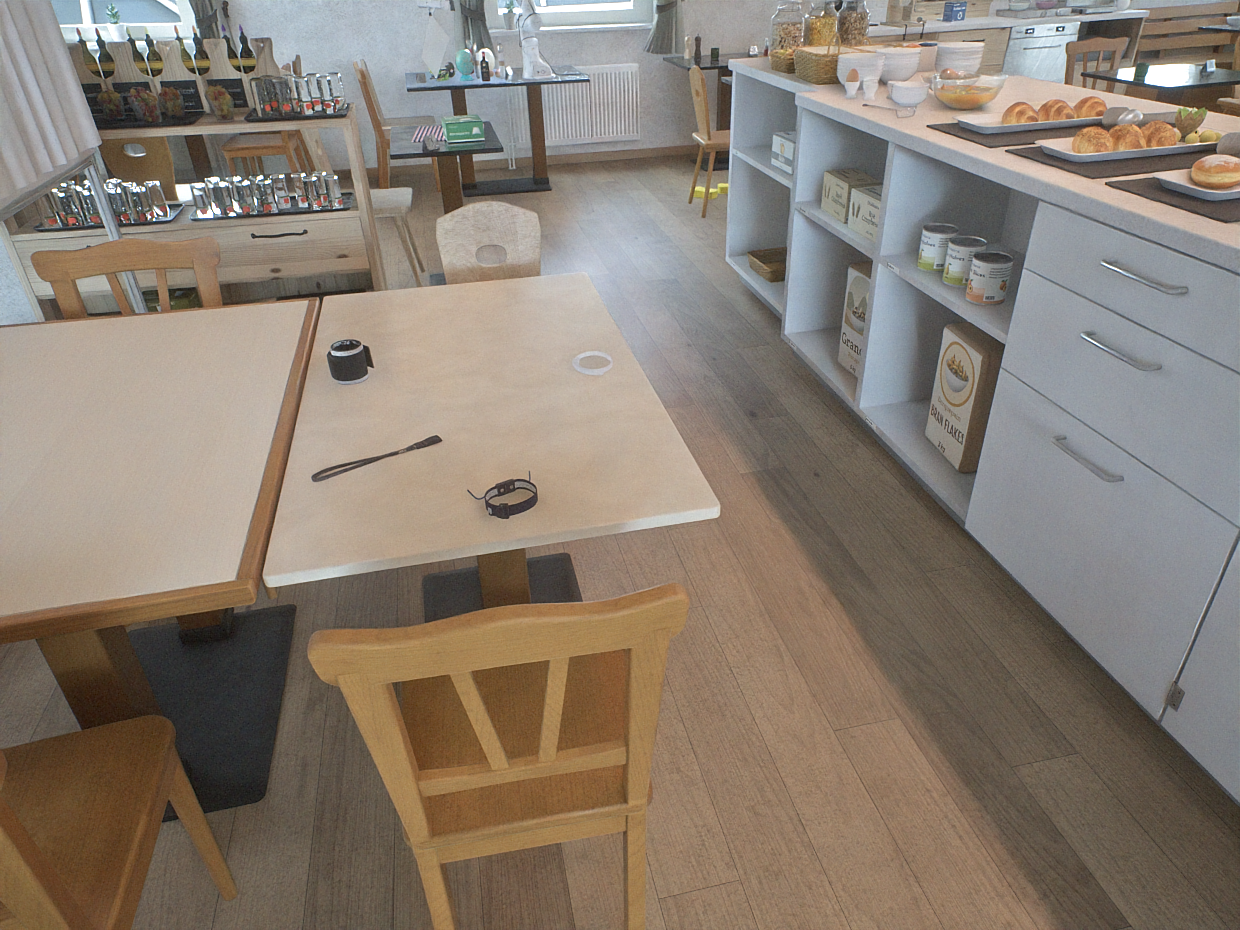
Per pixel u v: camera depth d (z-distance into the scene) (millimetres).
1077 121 2351
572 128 6759
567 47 6557
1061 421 1953
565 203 5893
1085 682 2022
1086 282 1821
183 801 1452
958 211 2672
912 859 1647
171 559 1256
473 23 6260
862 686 2024
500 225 2603
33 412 1672
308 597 2355
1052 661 2081
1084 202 1796
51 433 1598
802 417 3168
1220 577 1606
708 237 5132
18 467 1494
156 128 3316
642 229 5313
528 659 982
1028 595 2288
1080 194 1806
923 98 2748
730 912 1565
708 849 1673
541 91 6006
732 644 2154
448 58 6416
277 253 3644
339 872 1654
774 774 1817
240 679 2076
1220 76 4864
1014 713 1946
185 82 3536
